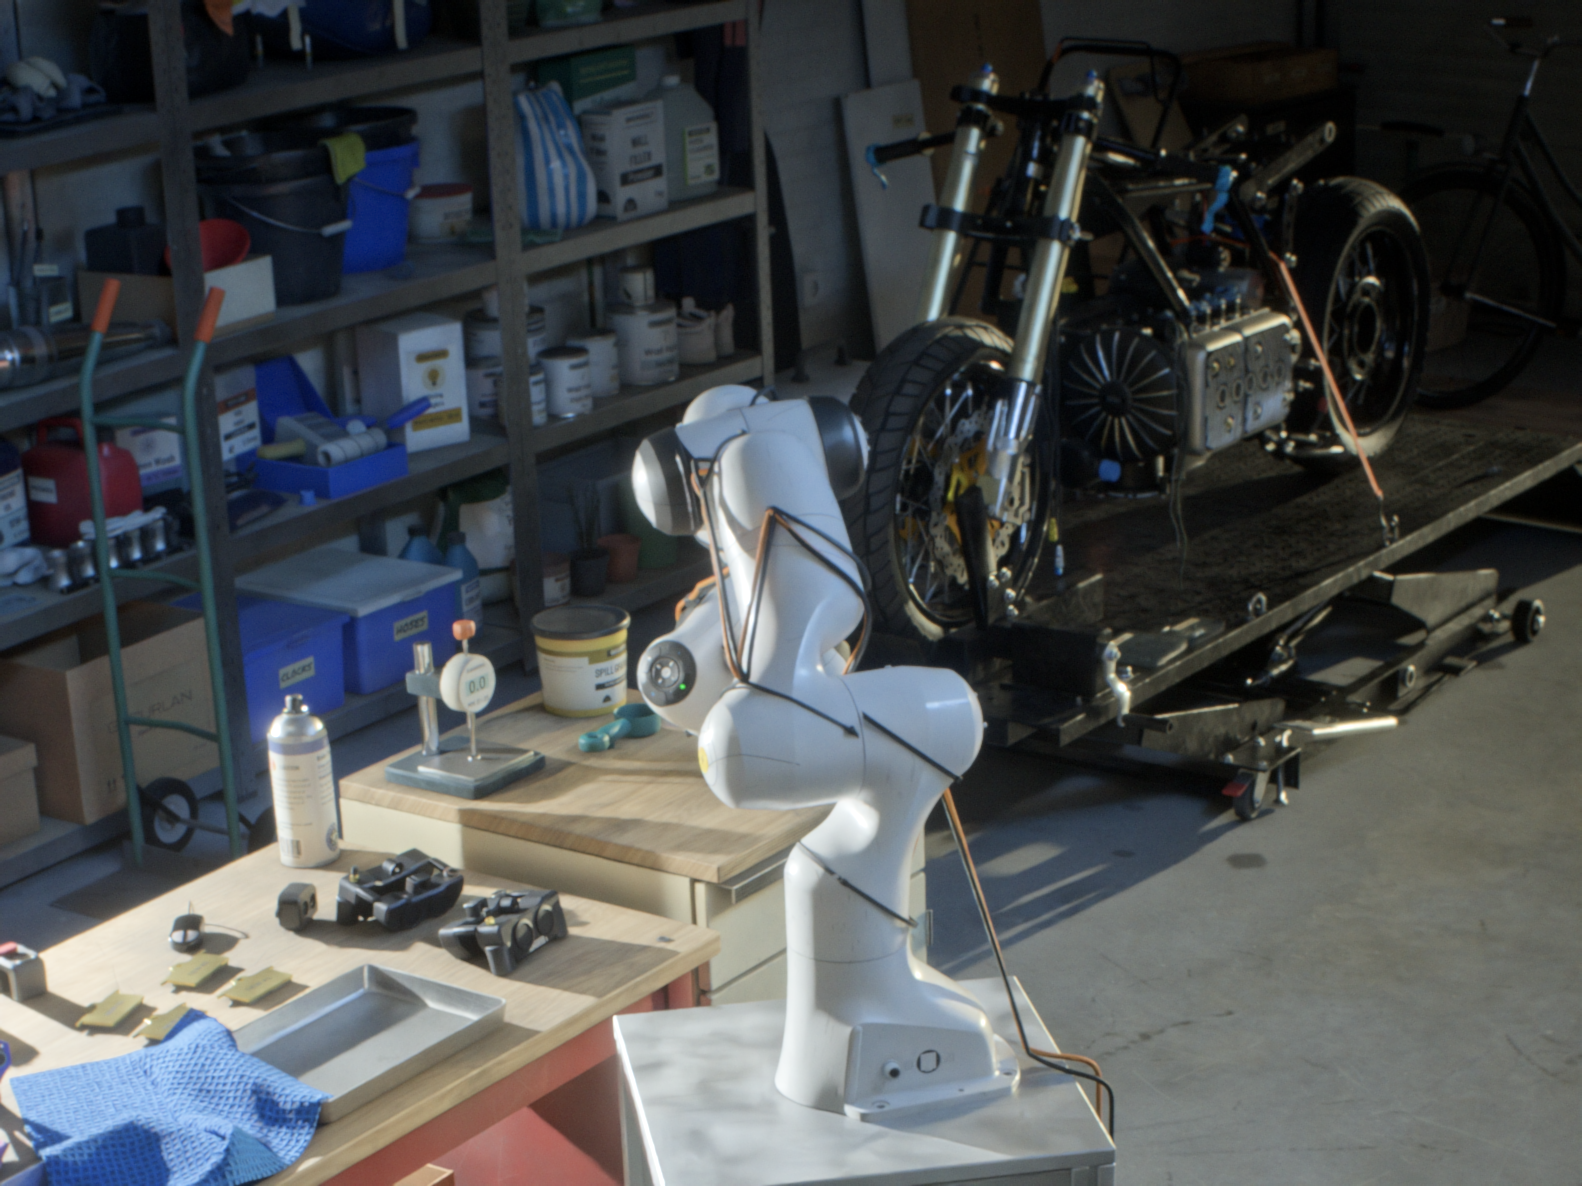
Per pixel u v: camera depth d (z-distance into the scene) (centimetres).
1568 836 551.9
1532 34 911.3
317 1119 284.2
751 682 266.4
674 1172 272.1
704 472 277.8
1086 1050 479.1
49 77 527.0
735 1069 290.2
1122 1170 442.9
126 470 569.4
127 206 563.4
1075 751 590.9
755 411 283.1
